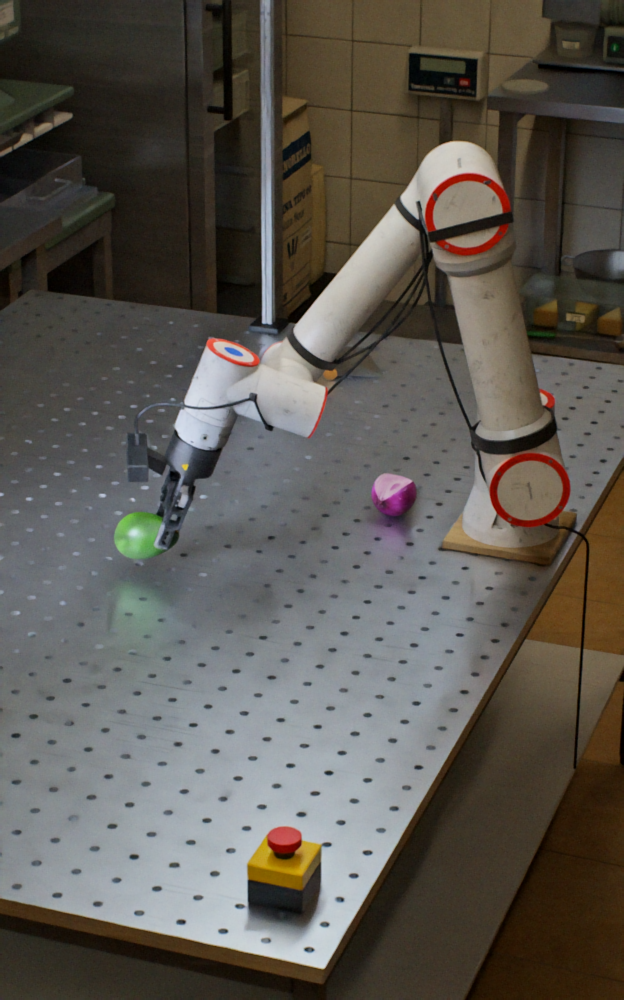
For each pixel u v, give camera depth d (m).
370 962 3.479
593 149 6.318
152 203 5.440
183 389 4.033
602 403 3.978
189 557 3.416
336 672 3.096
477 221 3.066
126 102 5.357
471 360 3.193
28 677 3.079
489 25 6.284
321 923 2.572
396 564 3.398
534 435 3.211
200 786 2.830
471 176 3.041
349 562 3.403
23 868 2.664
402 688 3.057
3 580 3.343
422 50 6.282
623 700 4.379
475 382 3.210
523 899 4.025
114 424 3.881
